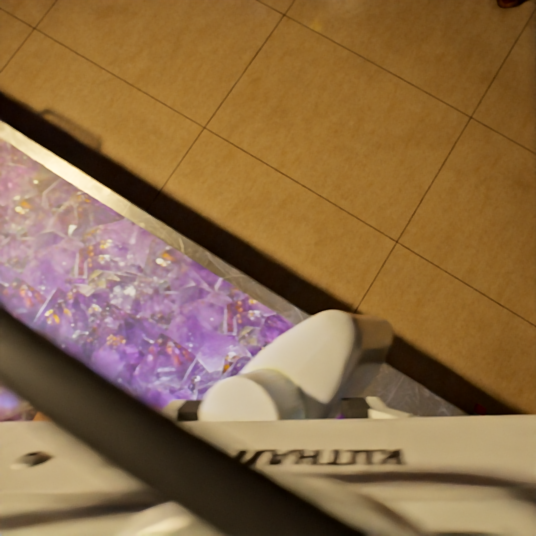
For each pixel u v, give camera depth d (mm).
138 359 594
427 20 1598
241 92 1573
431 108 1543
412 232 1475
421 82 1560
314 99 1560
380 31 1596
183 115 1566
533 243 1457
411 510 68
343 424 101
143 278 611
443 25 1593
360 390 218
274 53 1593
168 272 611
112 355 596
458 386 1393
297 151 1531
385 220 1484
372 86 1562
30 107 1588
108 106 1579
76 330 602
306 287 1456
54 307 608
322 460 82
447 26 1592
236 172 1525
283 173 1520
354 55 1583
